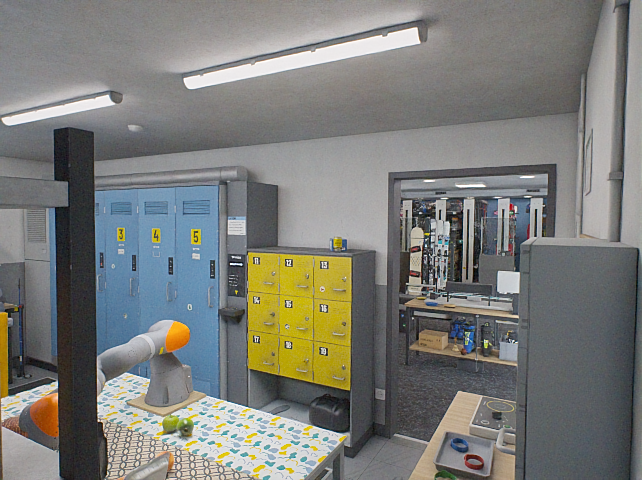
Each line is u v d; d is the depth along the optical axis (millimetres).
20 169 4985
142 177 4339
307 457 1838
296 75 2081
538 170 2838
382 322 3423
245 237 3490
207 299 3590
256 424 2133
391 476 2911
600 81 1374
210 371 3598
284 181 3842
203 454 1856
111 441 1957
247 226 3490
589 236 1450
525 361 769
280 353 3355
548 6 1401
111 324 4229
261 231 3659
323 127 3225
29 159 5060
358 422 3197
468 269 10681
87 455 489
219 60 1894
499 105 2585
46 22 1542
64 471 484
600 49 1404
